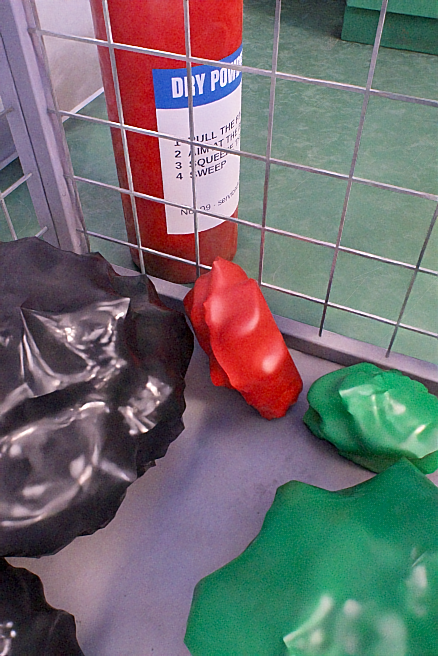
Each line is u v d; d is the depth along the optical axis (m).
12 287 0.478
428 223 0.852
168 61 0.534
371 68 0.400
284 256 0.800
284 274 0.774
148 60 0.534
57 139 0.583
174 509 0.506
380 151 0.996
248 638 0.344
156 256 0.723
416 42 1.280
